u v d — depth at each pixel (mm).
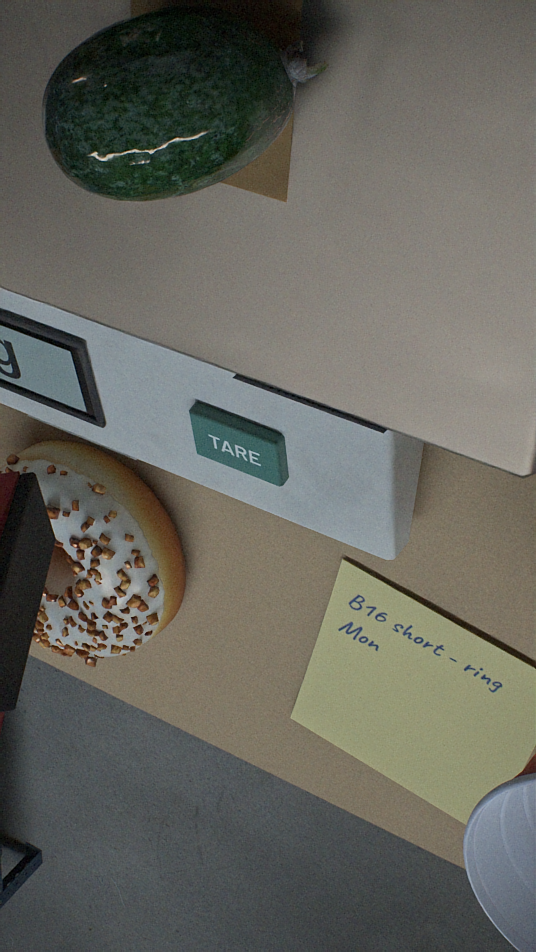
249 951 2295
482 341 338
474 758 496
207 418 429
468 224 324
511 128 307
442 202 325
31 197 394
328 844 2041
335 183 338
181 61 299
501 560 446
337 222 343
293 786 2016
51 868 2504
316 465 424
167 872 2308
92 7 350
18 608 147
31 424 535
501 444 350
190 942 2379
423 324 345
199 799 2156
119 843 2342
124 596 500
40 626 531
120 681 587
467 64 305
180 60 299
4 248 409
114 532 494
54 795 2375
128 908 2431
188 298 381
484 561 450
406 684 496
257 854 2147
